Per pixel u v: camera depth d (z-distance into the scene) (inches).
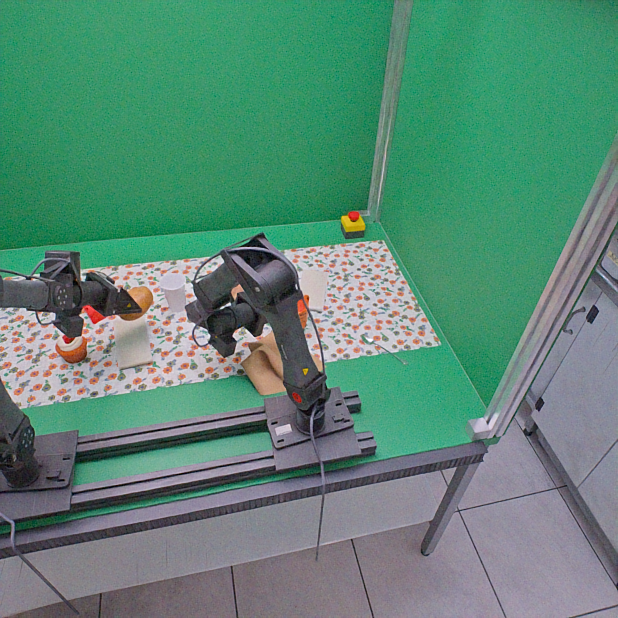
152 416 45.98
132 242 65.10
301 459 41.54
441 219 52.71
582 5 30.47
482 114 42.83
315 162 64.55
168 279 54.93
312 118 60.45
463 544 68.56
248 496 41.03
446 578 65.18
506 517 71.64
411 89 55.92
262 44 53.46
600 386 62.52
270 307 35.80
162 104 55.26
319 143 62.88
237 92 56.30
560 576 65.95
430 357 53.12
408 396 49.18
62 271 41.66
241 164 62.34
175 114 56.34
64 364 49.78
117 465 42.27
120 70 51.85
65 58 49.84
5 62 48.90
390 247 67.44
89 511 39.26
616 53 28.49
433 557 67.08
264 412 45.33
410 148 58.18
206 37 51.69
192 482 40.00
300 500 62.49
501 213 41.96
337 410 44.82
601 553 68.41
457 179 48.42
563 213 34.68
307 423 41.87
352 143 63.96
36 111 52.54
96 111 54.06
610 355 60.22
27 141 54.39
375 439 45.42
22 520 38.06
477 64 42.51
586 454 66.57
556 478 76.54
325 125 61.45
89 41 49.33
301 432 42.86
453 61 46.30
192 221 66.23
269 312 36.24
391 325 56.30
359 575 64.91
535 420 77.02
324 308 57.78
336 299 59.04
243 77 55.34
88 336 52.68
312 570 65.05
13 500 37.67
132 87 53.29
